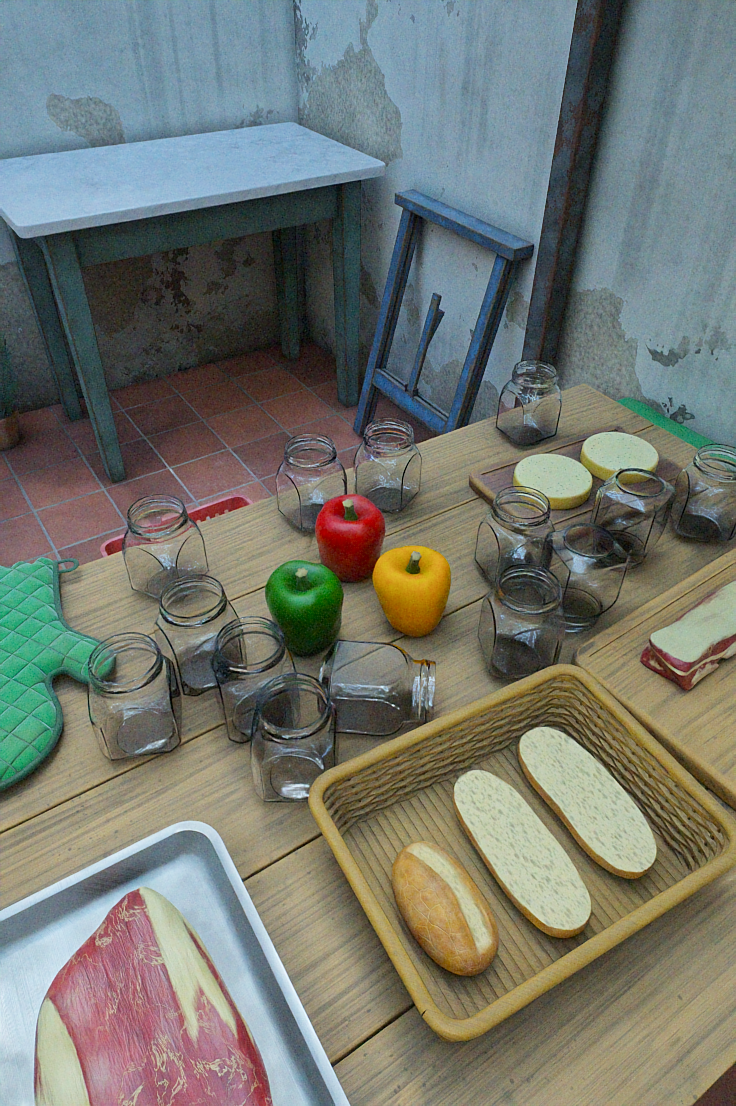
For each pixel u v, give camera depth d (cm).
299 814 68.3
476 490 103.7
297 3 234.2
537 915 59.0
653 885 63.5
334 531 85.2
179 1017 52.2
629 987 58.2
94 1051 51.2
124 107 226.5
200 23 225.5
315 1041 52.6
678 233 154.2
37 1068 50.4
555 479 100.3
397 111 212.7
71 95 217.7
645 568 93.3
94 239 192.0
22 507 221.5
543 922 58.7
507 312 203.6
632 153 156.7
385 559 81.2
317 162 217.5
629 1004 57.3
